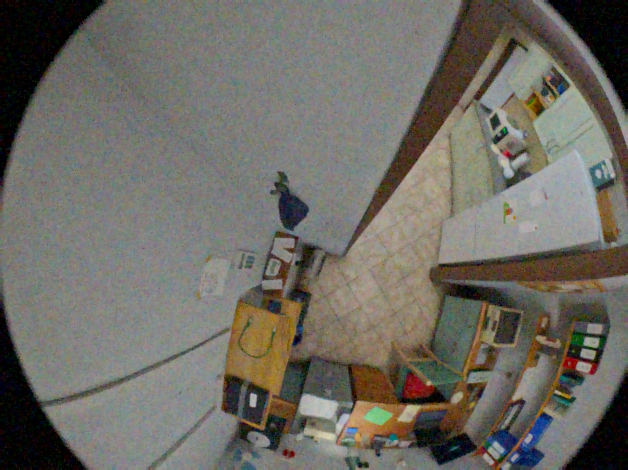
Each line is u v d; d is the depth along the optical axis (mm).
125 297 220
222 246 569
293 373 1624
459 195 1874
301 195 507
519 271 714
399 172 263
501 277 867
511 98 1066
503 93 1465
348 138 230
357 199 433
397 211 2115
